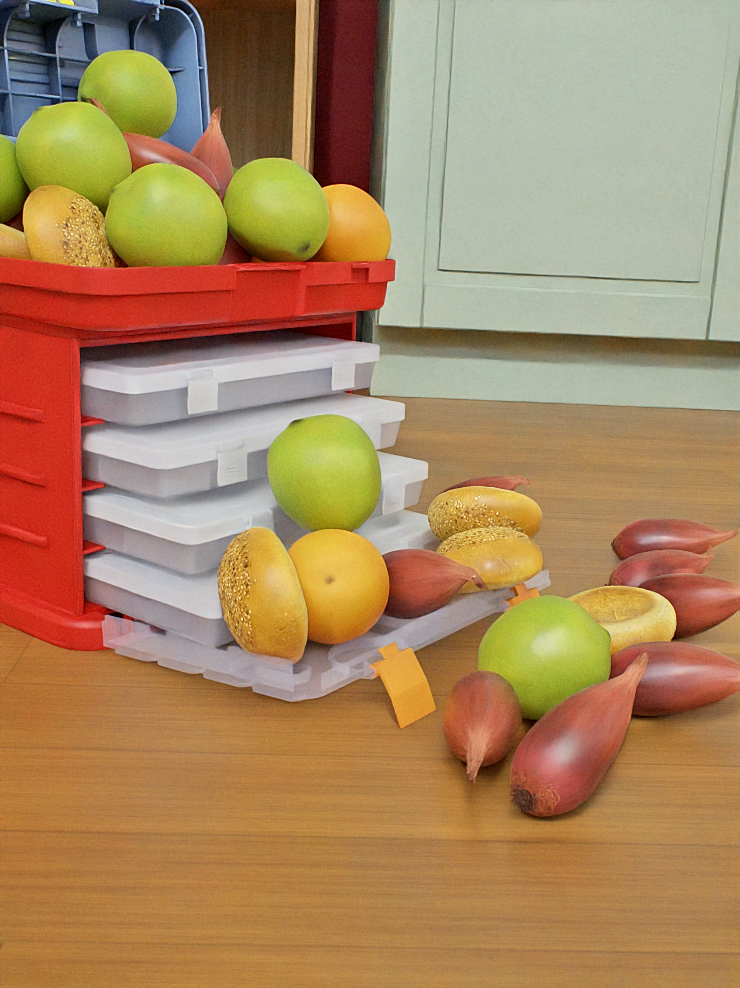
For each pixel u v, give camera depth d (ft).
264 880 1.521
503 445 4.268
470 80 4.662
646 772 1.863
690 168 4.785
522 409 5.016
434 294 4.871
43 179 2.253
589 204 4.806
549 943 1.422
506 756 1.893
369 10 6.077
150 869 1.533
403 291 4.863
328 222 2.408
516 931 1.442
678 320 4.939
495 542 2.276
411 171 4.738
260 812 1.686
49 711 1.970
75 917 1.426
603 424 4.770
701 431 4.726
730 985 1.362
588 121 4.721
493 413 4.890
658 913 1.493
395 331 5.101
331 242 2.540
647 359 5.177
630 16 4.623
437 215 4.810
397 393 5.173
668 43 4.655
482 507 2.424
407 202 4.769
